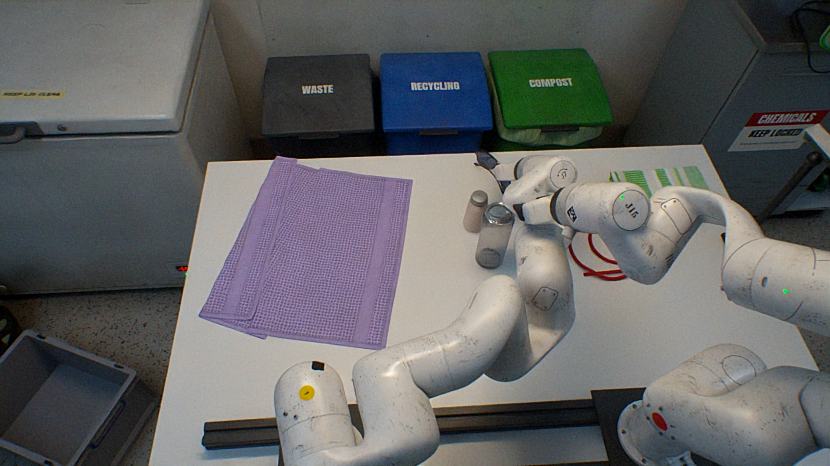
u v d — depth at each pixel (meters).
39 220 1.667
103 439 1.619
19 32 1.542
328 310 1.199
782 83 1.644
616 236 0.748
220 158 1.773
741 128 1.786
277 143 1.740
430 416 0.722
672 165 1.467
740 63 1.633
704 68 1.808
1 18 1.576
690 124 1.899
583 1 1.900
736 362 0.767
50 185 1.548
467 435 1.056
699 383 0.750
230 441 1.002
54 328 1.969
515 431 1.062
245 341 1.157
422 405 0.723
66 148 1.440
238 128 2.022
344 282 1.240
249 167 1.434
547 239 0.920
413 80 1.807
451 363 0.744
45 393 1.829
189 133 1.490
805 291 0.567
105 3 1.630
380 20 1.906
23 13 1.592
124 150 1.458
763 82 1.636
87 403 1.813
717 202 0.706
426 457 0.714
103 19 1.586
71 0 1.634
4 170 1.490
